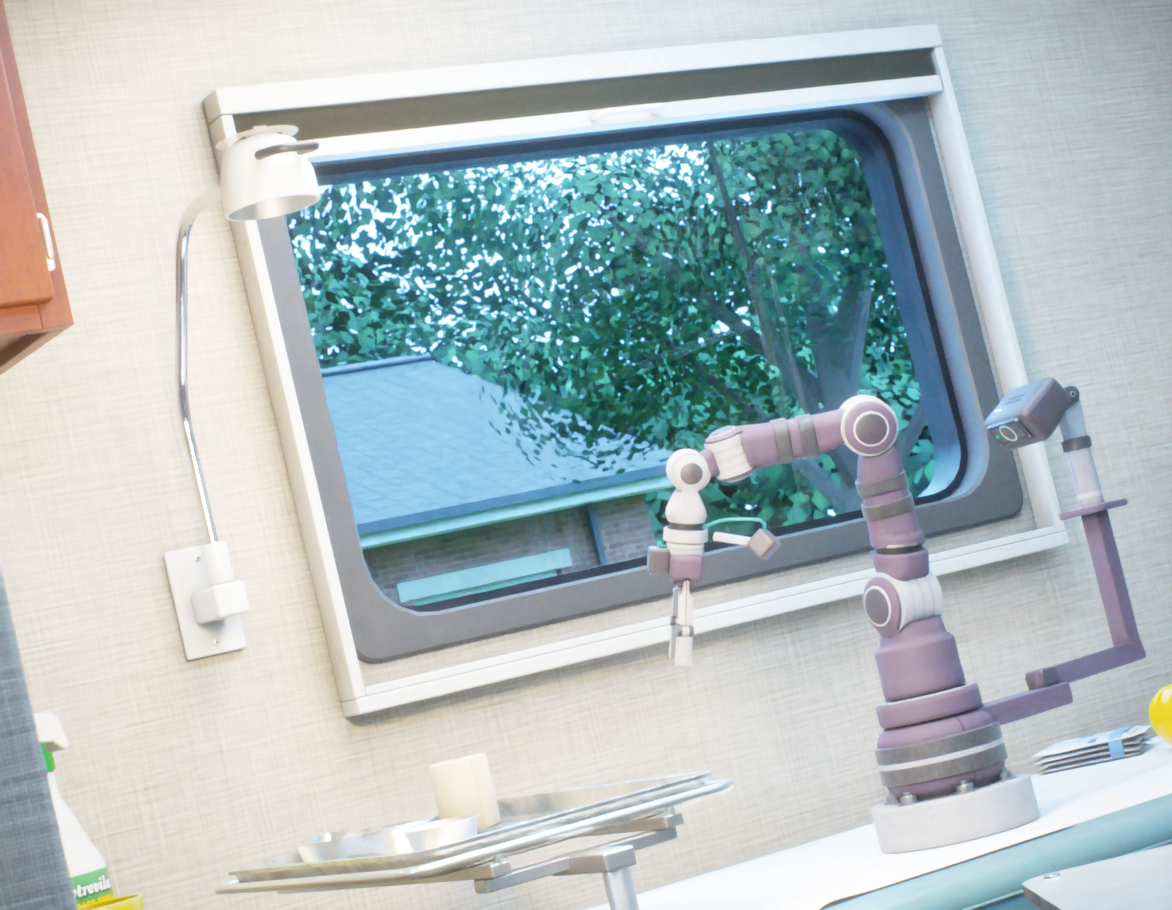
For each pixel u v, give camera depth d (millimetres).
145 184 2787
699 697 3026
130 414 2728
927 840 2552
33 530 2650
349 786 2777
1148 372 3490
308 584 2797
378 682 2818
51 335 2425
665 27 3183
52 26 2765
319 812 2754
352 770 2782
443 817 2558
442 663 2862
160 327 2765
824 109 3317
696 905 2533
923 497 3290
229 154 2403
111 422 2716
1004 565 3298
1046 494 3308
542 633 2934
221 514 2760
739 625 3073
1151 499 3450
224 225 2826
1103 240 3494
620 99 3083
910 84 3317
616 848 2151
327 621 2782
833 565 3160
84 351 2715
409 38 2992
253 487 2785
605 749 2948
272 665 2758
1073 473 2862
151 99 2809
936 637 2605
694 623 2989
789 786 3067
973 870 2337
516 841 2153
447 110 2961
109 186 2765
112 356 2730
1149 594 3416
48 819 899
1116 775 2847
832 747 3109
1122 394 3458
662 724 2993
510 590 2958
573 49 3107
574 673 2946
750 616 3031
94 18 2792
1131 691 3369
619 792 2427
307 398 2828
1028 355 3386
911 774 2577
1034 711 2660
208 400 2777
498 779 2871
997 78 3450
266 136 2401
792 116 3297
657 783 2368
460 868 2150
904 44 3319
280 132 2428
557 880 2885
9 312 2365
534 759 2899
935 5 3418
